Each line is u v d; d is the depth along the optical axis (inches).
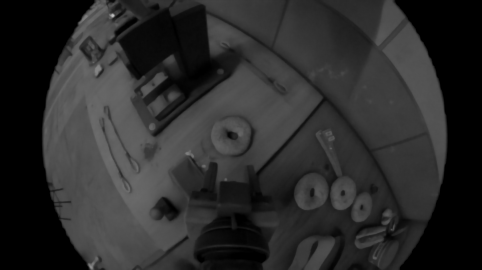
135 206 10.40
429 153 5.82
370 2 4.12
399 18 3.08
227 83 14.24
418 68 4.14
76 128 42.23
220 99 13.73
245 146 12.00
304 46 12.33
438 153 4.59
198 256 3.58
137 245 35.45
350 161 13.50
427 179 6.50
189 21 7.41
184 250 9.96
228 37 16.09
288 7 9.77
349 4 5.62
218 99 13.71
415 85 5.17
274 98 14.31
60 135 38.79
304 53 13.02
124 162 11.28
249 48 15.82
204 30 9.08
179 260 9.58
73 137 40.82
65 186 33.14
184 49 9.34
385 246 8.93
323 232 11.40
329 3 6.80
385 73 7.32
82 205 33.94
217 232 3.25
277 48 15.23
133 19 5.28
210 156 12.36
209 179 6.19
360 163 13.58
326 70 12.48
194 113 13.16
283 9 10.31
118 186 10.59
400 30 3.72
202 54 11.30
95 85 12.88
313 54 12.27
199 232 4.04
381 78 7.95
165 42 7.51
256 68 15.07
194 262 9.72
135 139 11.96
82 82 48.75
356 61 9.06
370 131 12.39
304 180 11.61
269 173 12.47
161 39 7.06
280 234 11.16
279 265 10.28
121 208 38.42
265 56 15.69
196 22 7.89
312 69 13.82
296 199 11.44
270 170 12.54
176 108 12.46
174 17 6.47
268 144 13.09
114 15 15.83
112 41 14.42
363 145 14.45
